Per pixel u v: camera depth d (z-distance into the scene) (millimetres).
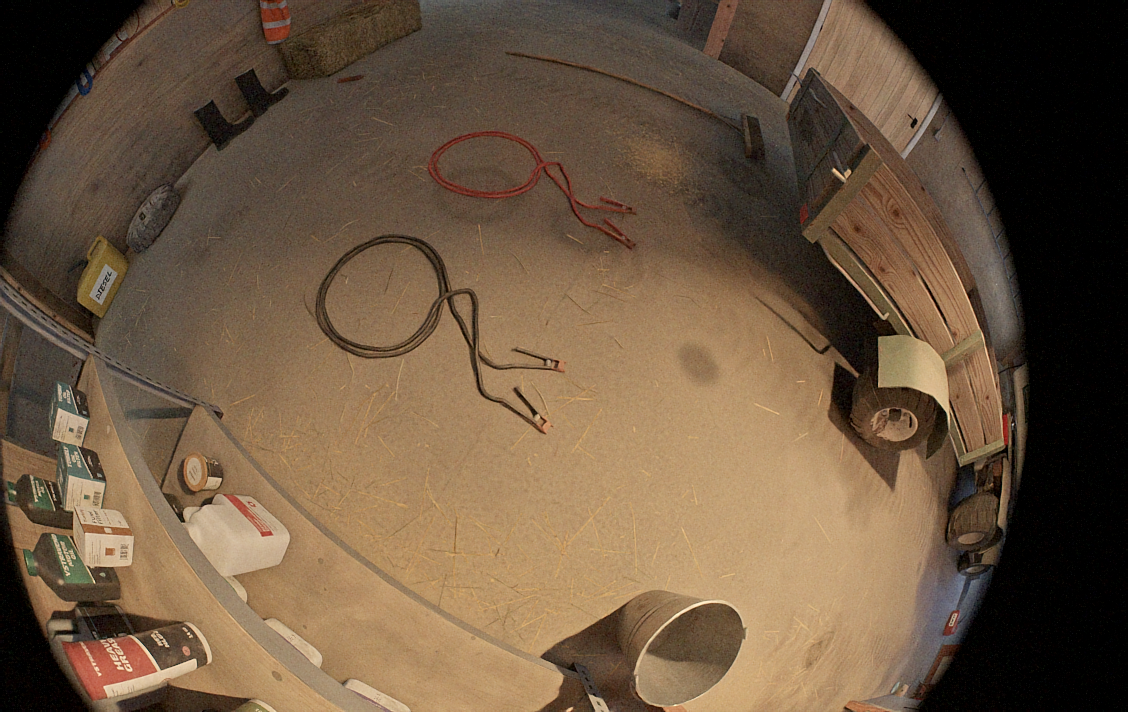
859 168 342
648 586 722
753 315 918
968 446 353
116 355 884
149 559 243
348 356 872
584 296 919
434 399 844
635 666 462
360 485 787
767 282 955
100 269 800
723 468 797
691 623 638
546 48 1406
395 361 869
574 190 1027
